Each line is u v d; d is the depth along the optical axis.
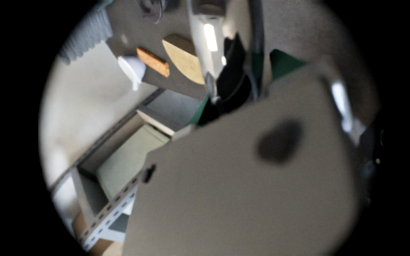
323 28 0.137
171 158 0.051
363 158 0.137
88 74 0.583
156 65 0.407
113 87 0.682
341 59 0.147
